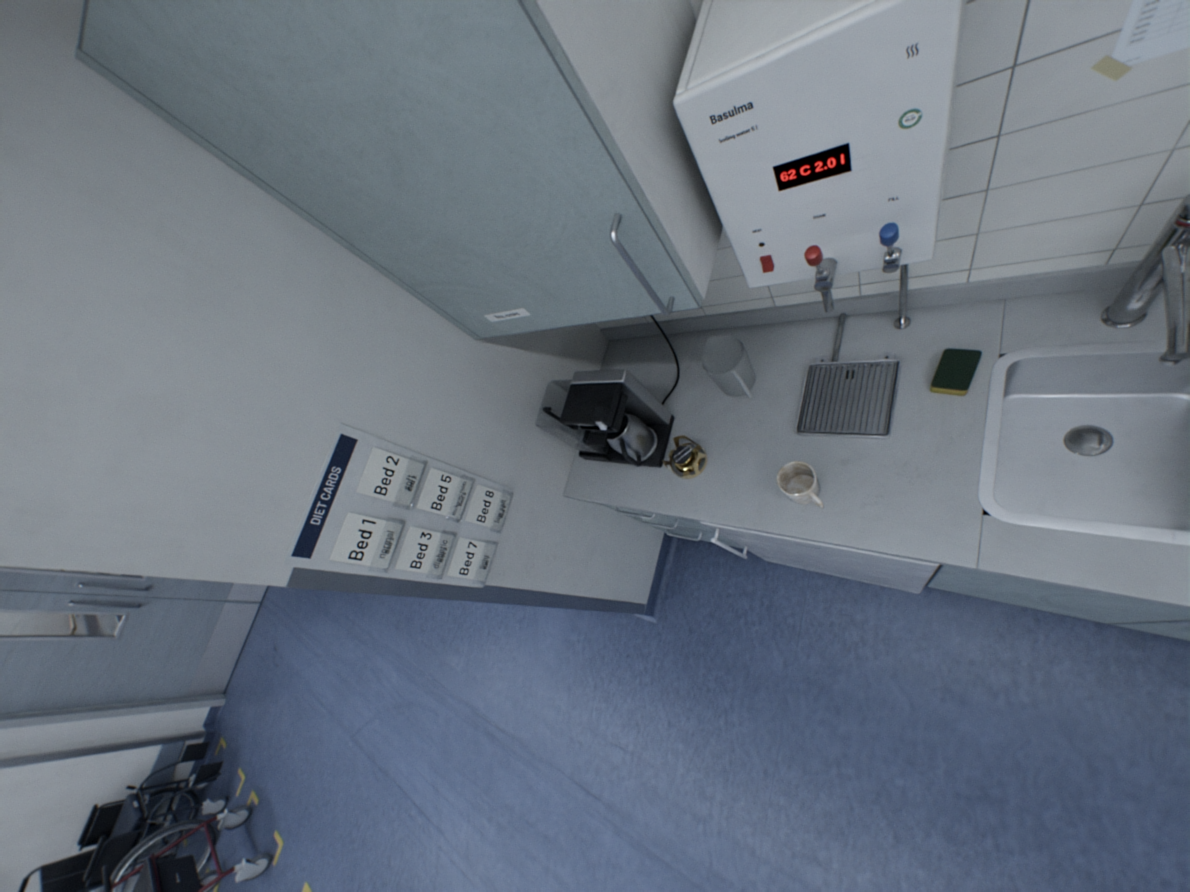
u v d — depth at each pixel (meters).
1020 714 1.329
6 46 0.519
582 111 0.452
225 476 0.729
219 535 0.731
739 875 1.588
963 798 1.340
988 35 0.545
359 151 0.585
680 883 1.682
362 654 3.255
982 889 1.264
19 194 0.537
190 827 3.399
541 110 0.462
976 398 0.892
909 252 0.637
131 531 0.647
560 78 0.426
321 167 0.634
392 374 0.937
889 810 1.423
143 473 0.651
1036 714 1.311
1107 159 0.639
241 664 4.294
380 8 0.407
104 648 3.611
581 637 2.262
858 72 0.446
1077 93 0.576
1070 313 0.851
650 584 2.021
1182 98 0.554
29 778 3.220
